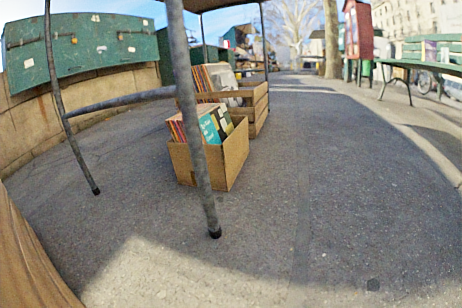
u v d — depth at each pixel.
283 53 10.837
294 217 0.330
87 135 1.195
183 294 0.213
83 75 1.350
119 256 0.271
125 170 0.579
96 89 1.549
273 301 0.193
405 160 0.429
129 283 0.223
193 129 0.207
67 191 0.480
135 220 0.360
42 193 0.472
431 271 0.125
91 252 0.271
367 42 1.913
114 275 0.232
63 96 1.186
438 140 0.513
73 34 0.938
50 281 0.123
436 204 0.236
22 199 0.431
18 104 0.741
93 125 1.563
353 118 0.854
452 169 0.309
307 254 0.251
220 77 0.748
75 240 0.293
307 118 0.890
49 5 0.175
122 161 0.650
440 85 2.010
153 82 2.415
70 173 0.607
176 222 0.351
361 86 2.504
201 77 0.674
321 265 0.228
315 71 5.897
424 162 0.393
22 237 0.142
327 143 0.604
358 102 1.246
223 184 0.420
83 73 1.343
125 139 0.908
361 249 0.230
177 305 0.196
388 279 0.163
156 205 0.404
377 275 0.178
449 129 0.627
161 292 0.214
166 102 1.984
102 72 1.571
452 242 0.135
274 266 0.244
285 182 0.435
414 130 0.648
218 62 3.089
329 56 3.675
